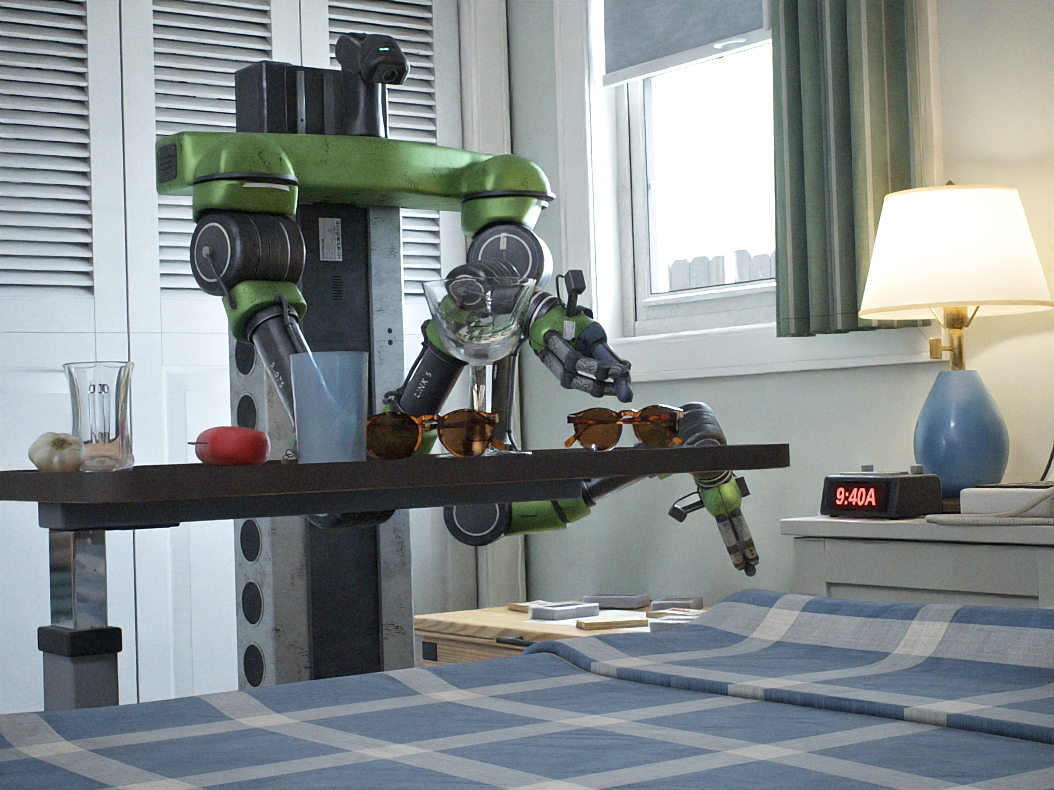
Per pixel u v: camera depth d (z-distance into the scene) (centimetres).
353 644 267.9
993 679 123.1
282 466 149.2
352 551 268.6
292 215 265.4
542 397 368.0
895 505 236.4
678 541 333.5
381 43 256.2
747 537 270.8
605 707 121.2
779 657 139.0
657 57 341.4
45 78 321.3
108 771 103.3
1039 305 247.2
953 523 222.4
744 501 318.8
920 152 274.5
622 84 356.0
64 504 155.1
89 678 155.1
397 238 276.1
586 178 353.8
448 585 365.5
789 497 309.6
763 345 312.8
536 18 368.8
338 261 269.7
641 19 345.2
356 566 268.9
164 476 143.1
